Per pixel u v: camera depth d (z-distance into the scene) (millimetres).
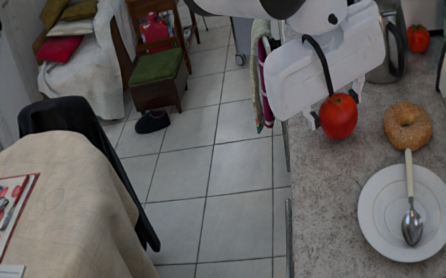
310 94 542
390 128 548
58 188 966
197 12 485
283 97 531
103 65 2494
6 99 2451
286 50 531
